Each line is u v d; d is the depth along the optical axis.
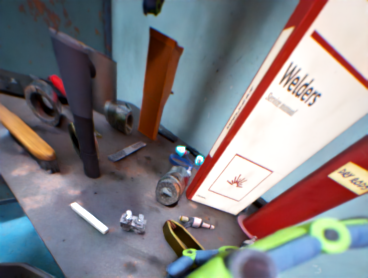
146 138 0.415
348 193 0.172
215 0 0.330
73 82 0.124
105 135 0.328
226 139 0.182
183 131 0.544
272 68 0.128
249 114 0.158
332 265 0.422
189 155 0.464
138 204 0.220
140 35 0.483
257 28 0.308
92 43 0.544
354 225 0.050
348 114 0.151
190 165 0.374
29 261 0.822
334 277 0.433
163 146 0.426
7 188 0.717
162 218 0.220
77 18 0.479
